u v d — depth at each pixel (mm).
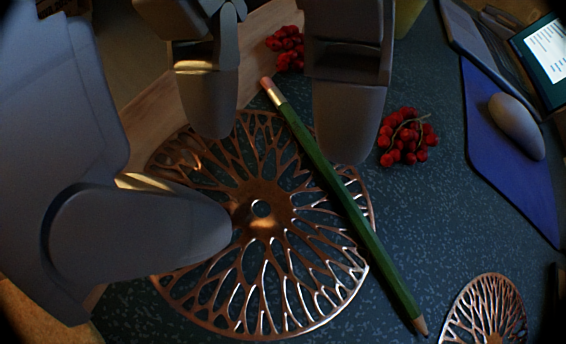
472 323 119
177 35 85
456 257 143
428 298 125
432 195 162
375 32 61
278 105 158
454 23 363
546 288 148
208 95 101
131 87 1070
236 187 133
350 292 118
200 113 107
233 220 123
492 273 141
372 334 109
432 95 226
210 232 60
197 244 55
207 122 109
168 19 78
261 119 158
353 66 79
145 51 1203
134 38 1238
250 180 135
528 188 203
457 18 396
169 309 96
